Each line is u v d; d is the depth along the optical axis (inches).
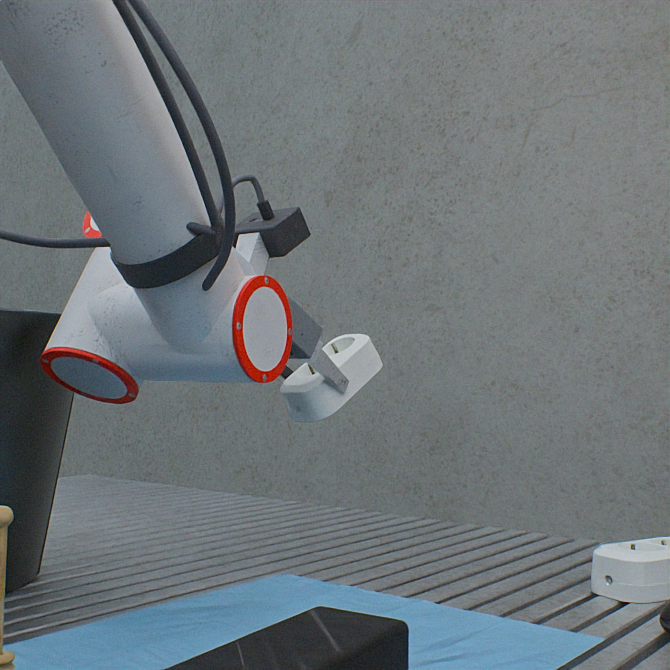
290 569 33.67
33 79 20.05
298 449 58.07
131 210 22.10
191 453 64.51
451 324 51.11
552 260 47.33
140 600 28.83
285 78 60.05
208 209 22.88
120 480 60.49
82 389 28.19
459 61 51.44
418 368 52.42
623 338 44.74
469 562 35.90
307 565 34.41
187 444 64.81
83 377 27.37
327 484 56.42
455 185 51.29
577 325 46.31
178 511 47.34
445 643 24.48
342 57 56.98
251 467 60.67
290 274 59.09
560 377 46.79
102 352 26.17
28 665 22.25
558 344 46.93
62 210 75.82
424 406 52.06
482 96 50.39
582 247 46.30
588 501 45.57
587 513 45.58
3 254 81.42
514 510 48.17
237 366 24.68
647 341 43.98
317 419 35.20
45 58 19.65
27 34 19.32
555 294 47.14
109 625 25.84
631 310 44.54
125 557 35.59
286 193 59.59
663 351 43.47
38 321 28.46
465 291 50.61
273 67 60.79
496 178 49.63
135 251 22.91
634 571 29.36
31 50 19.55
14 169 80.80
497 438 48.98
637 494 44.00
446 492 50.90
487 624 26.40
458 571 33.69
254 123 61.74
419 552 37.38
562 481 46.50
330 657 15.52
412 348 52.74
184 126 21.34
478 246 50.19
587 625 27.36
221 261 22.65
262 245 33.30
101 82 20.27
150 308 24.42
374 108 55.20
